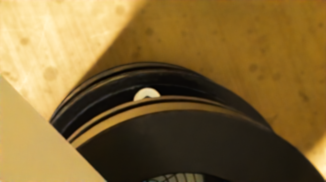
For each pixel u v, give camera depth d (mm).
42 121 92
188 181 224
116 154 144
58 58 241
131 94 196
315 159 246
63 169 89
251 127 143
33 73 242
